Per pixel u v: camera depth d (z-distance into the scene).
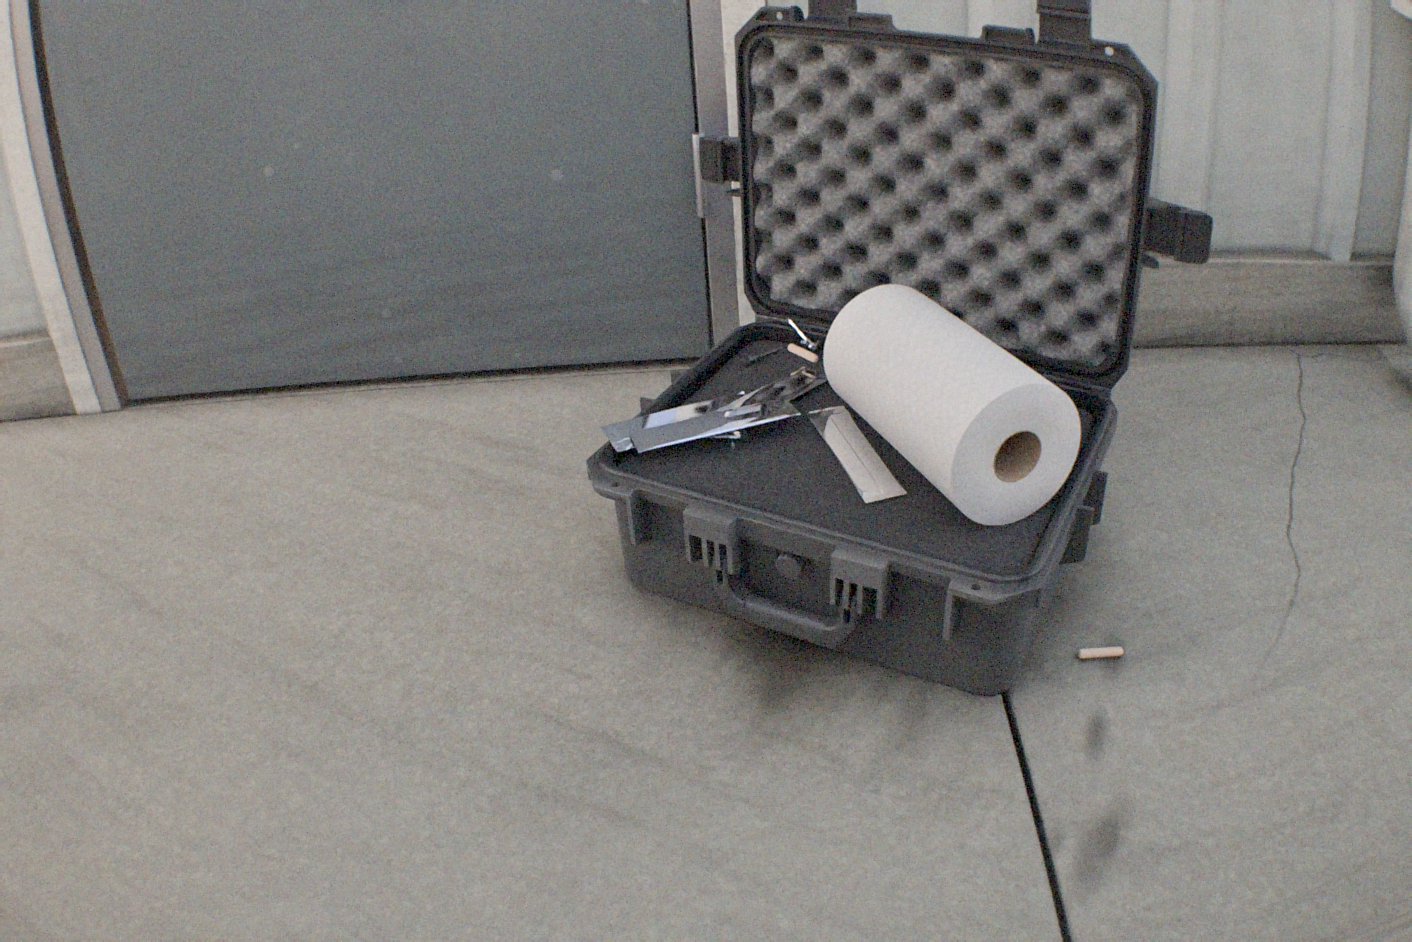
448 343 1.358
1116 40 1.167
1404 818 0.707
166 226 1.257
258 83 1.163
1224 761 0.796
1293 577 0.970
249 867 0.767
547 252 1.293
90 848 0.771
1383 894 0.652
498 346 1.362
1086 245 0.961
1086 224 0.953
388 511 1.158
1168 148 1.230
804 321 1.150
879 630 0.901
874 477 0.938
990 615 0.833
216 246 1.276
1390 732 0.787
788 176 1.102
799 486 0.942
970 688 0.884
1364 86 1.146
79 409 1.392
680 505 0.922
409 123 1.200
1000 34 0.903
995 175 0.970
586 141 1.218
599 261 1.301
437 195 1.250
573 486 1.177
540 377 1.385
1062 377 1.036
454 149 1.220
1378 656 0.865
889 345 0.930
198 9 1.106
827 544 0.861
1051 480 0.874
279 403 1.376
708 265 1.352
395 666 0.957
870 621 0.901
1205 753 0.806
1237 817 0.747
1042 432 0.847
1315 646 0.888
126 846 0.777
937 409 0.851
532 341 1.359
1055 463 0.867
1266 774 0.777
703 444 1.005
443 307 1.331
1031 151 0.944
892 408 0.907
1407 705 0.808
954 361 0.869
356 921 0.728
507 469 1.212
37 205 1.219
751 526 0.893
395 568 1.075
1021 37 0.894
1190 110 1.185
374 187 1.242
